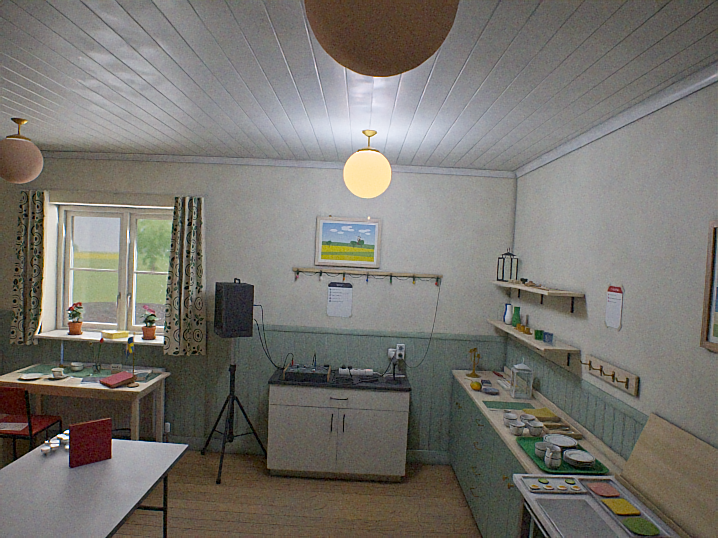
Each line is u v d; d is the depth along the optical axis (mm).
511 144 3127
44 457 2278
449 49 1739
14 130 3322
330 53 914
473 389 3486
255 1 1457
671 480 1746
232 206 4118
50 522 1745
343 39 847
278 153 3834
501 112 2457
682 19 1396
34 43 1807
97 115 2867
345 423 3728
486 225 4110
